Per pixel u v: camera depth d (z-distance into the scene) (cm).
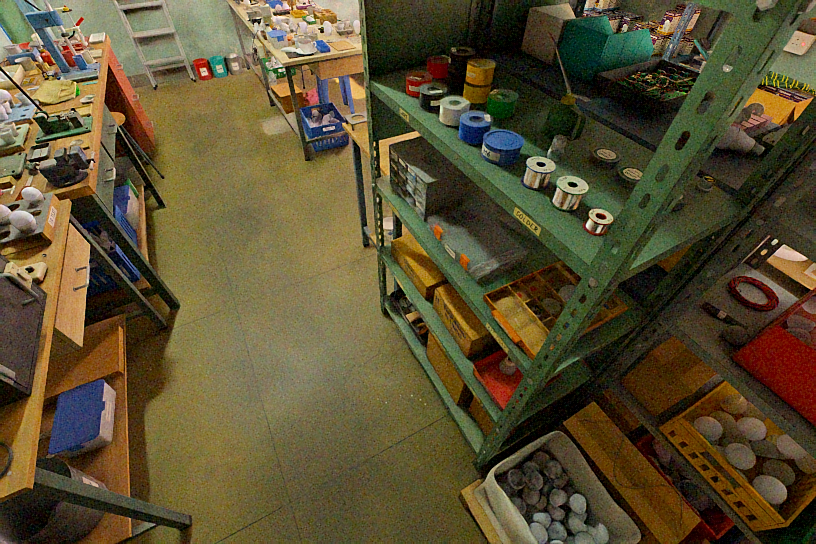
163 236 232.3
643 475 106.1
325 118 303.5
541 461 120.4
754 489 86.1
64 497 81.3
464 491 129.2
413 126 89.1
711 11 215.4
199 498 135.3
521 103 92.8
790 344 71.6
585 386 124.2
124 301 177.2
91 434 124.5
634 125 85.5
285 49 244.7
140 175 234.4
